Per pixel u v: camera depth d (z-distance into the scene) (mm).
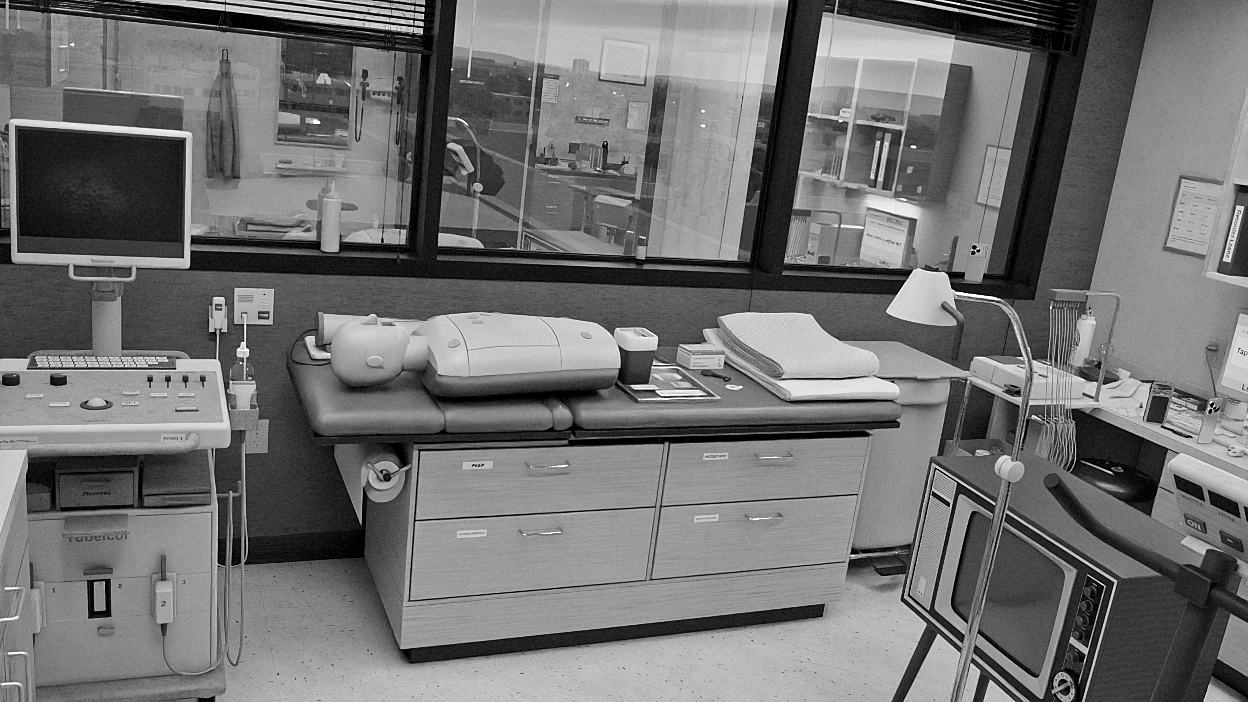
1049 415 3645
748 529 3316
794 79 3801
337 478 3506
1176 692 1685
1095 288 4601
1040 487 2680
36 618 2288
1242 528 1616
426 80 3367
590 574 3130
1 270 2934
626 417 2976
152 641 2471
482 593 3003
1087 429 4208
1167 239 4254
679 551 3235
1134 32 4320
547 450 2956
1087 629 2278
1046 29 4165
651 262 3869
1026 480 2721
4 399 2274
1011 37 4130
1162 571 1705
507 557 3002
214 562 2478
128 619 2434
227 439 2311
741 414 3129
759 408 3161
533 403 2913
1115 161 4478
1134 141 4409
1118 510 2581
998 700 3196
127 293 3085
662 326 3830
